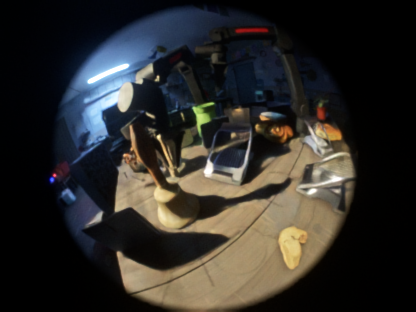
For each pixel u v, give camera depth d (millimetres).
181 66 349
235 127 256
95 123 2121
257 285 57
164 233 147
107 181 979
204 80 3711
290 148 270
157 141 260
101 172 908
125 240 105
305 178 157
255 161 261
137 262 97
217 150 347
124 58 1386
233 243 118
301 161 211
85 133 1863
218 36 220
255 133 405
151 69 175
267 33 165
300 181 151
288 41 147
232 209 168
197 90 458
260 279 62
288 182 177
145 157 116
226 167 225
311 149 236
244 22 905
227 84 4185
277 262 73
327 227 70
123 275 71
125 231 100
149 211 191
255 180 209
